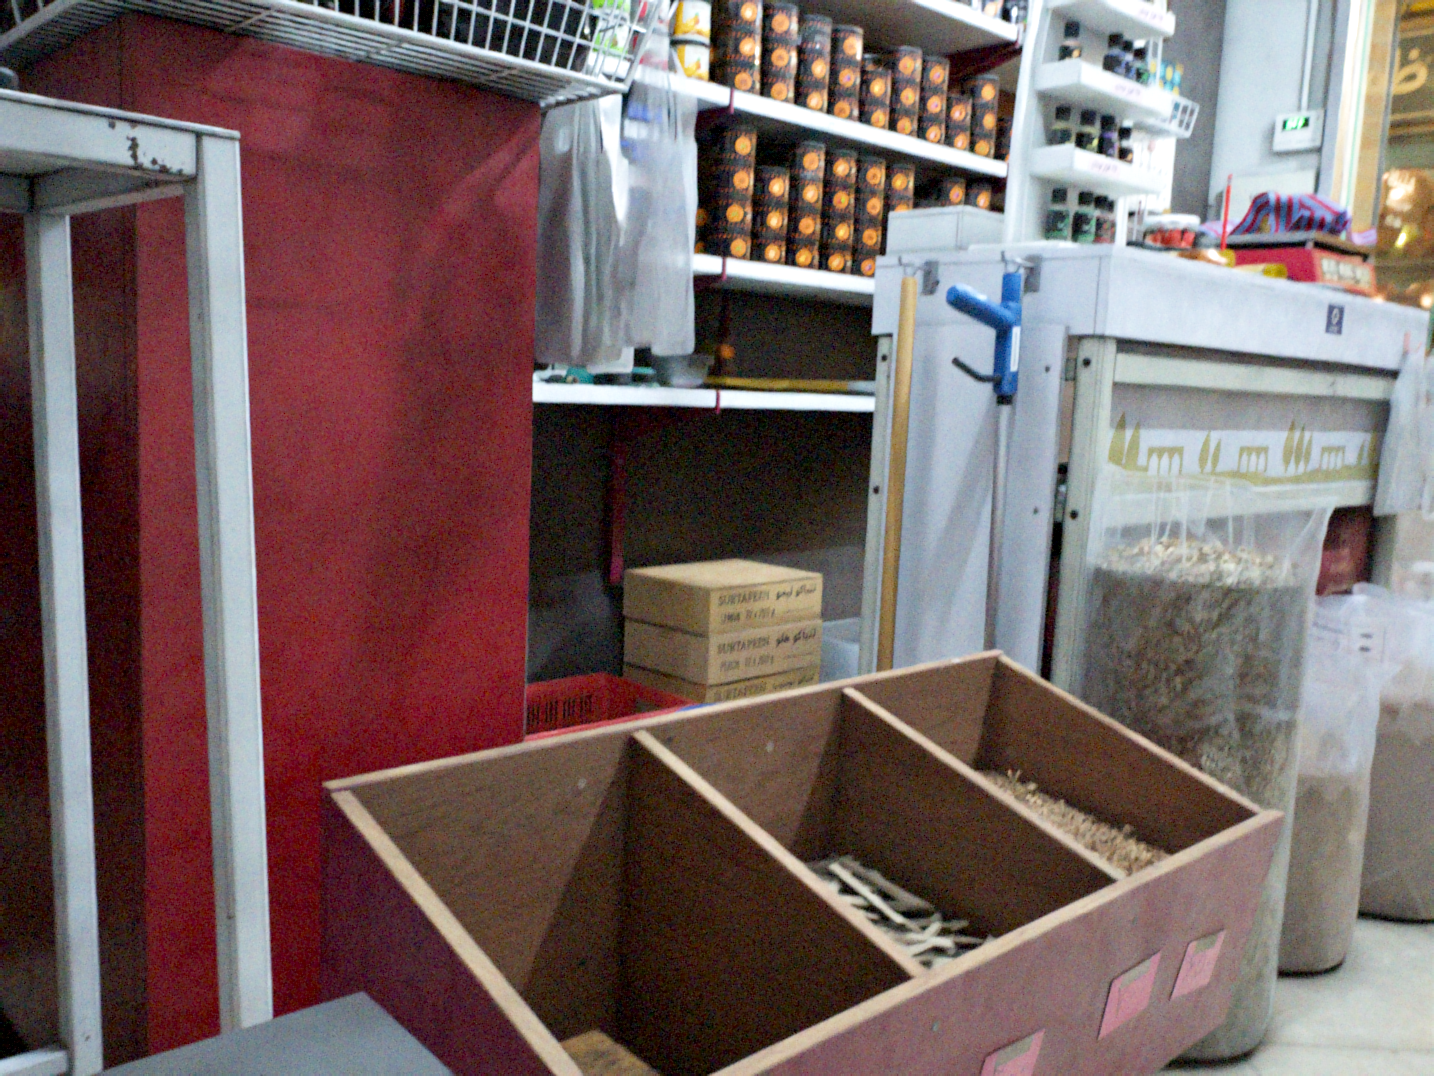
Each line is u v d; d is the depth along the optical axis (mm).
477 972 766
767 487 2816
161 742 916
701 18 2153
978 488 1727
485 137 1037
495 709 1116
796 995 956
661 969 1075
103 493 939
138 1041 949
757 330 2732
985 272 1715
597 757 1066
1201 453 1885
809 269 2416
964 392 1736
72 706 845
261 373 932
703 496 2684
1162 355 1766
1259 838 1214
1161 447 1796
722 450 2705
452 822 973
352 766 1025
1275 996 1622
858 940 906
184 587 913
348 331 975
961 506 1750
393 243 992
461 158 1024
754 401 2334
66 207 752
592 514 2482
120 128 579
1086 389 1616
